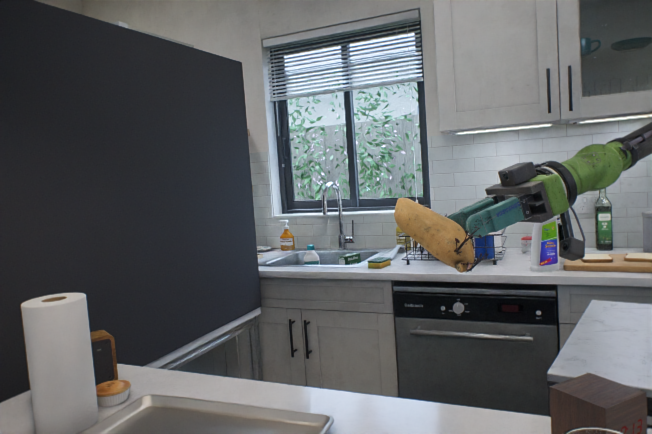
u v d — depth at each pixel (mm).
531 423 813
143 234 1622
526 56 2045
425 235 645
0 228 1208
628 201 2222
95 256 1452
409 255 2421
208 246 1920
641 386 876
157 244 1677
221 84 2029
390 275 2052
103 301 1472
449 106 2179
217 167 1987
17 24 1263
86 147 1436
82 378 891
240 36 2944
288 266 2345
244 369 2448
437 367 2038
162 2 3145
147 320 1626
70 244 1379
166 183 1725
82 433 845
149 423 900
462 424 825
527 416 836
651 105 1883
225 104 2049
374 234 2714
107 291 1487
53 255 1332
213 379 1082
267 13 2859
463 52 2142
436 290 2012
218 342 1983
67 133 1382
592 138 2256
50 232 1326
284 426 856
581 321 1239
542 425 805
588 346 1075
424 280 1997
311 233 2866
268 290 2351
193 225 1846
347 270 2162
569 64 1979
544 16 1998
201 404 938
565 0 1964
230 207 2057
